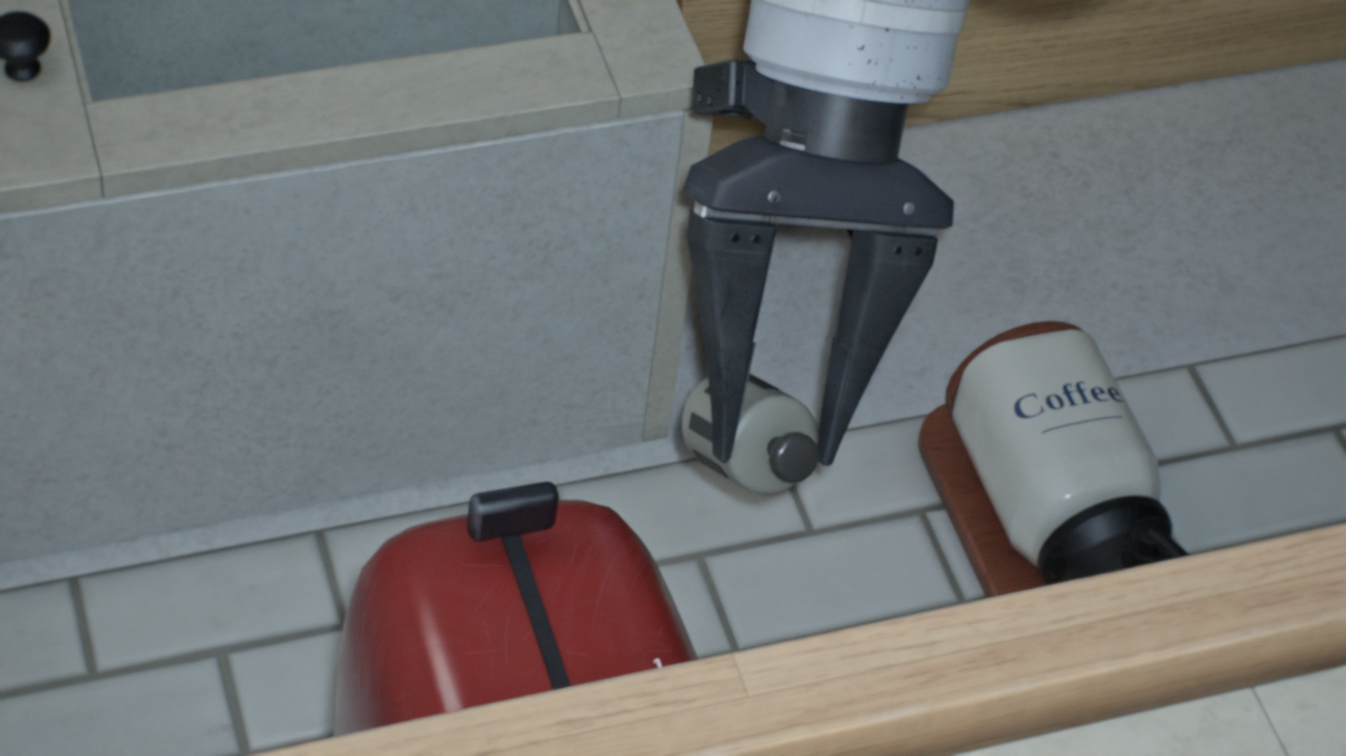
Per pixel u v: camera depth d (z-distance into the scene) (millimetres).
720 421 1200
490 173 1461
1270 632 883
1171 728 877
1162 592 888
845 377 1217
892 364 1769
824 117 1152
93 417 1515
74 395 1496
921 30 1132
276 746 1530
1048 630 873
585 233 1525
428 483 1665
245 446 1578
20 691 1537
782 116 1164
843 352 1217
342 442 1604
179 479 1583
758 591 1633
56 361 1469
